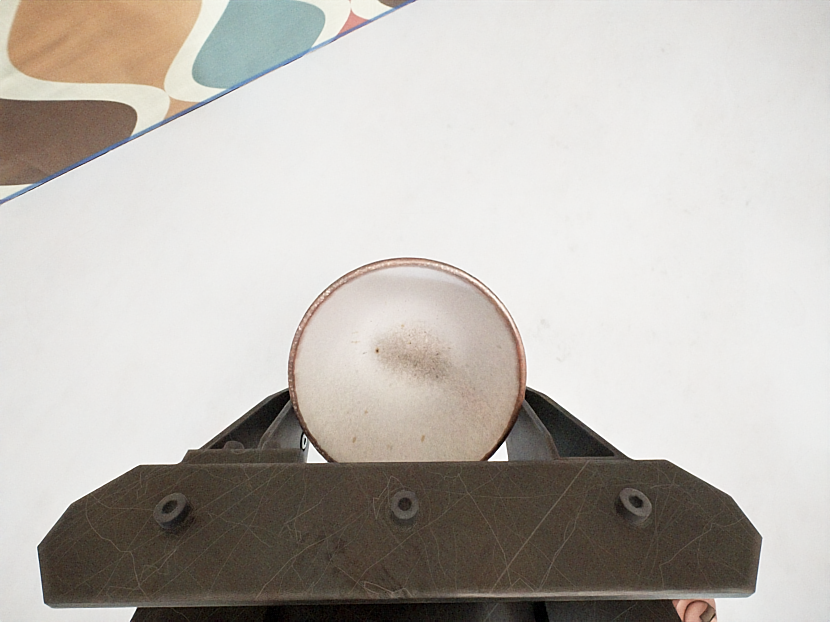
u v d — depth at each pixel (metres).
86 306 0.283
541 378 0.312
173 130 0.304
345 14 0.309
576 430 0.112
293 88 0.318
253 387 0.289
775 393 0.331
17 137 0.249
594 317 0.322
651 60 0.355
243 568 0.051
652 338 0.325
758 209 0.350
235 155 0.307
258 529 0.055
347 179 0.314
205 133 0.306
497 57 0.340
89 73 0.239
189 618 0.071
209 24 0.254
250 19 0.267
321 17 0.299
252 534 0.055
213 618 0.071
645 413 0.317
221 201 0.301
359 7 0.311
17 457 0.268
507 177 0.328
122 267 0.289
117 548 0.053
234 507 0.058
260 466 0.064
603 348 0.320
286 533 0.055
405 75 0.329
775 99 0.365
